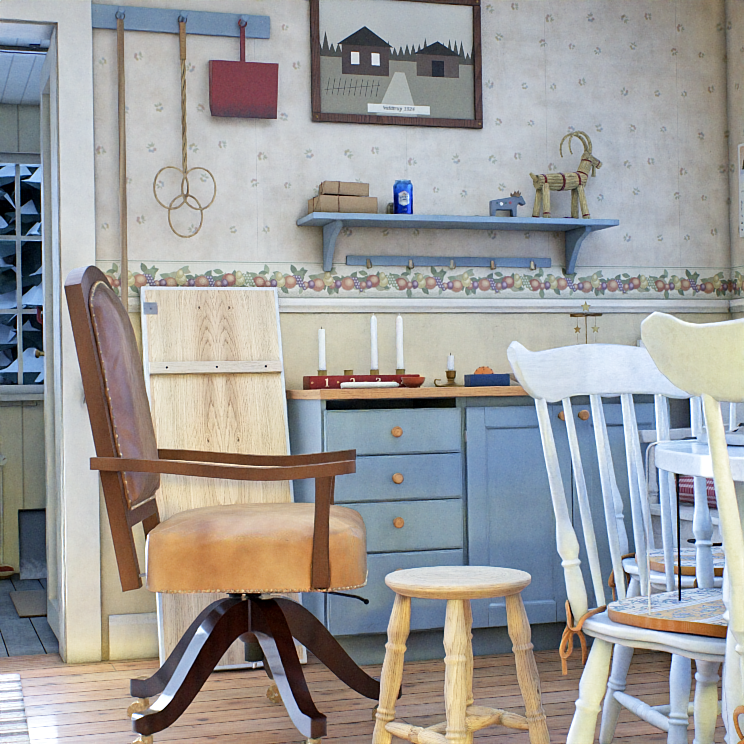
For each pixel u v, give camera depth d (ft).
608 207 16.287
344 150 15.292
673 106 16.577
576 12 16.199
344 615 13.693
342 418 13.719
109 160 14.493
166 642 13.548
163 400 14.178
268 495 14.244
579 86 16.195
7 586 20.071
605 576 14.612
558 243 16.079
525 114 15.976
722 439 5.086
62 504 14.288
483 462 14.178
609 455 10.521
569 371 8.129
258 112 14.822
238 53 14.939
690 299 16.607
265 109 14.840
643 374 8.581
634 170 16.401
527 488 14.350
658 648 7.362
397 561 13.873
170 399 14.203
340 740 10.905
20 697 12.572
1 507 21.374
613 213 16.306
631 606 7.782
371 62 15.364
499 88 15.880
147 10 14.582
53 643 15.392
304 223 14.923
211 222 14.818
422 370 15.535
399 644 9.573
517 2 15.967
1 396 21.357
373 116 15.334
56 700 12.512
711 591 8.287
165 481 13.964
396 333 15.029
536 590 14.363
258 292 14.800
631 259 16.370
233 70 14.662
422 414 13.981
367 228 15.360
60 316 14.312
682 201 16.595
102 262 14.454
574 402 14.581
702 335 5.050
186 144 14.567
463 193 15.722
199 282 14.767
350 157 15.312
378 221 14.860
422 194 15.568
